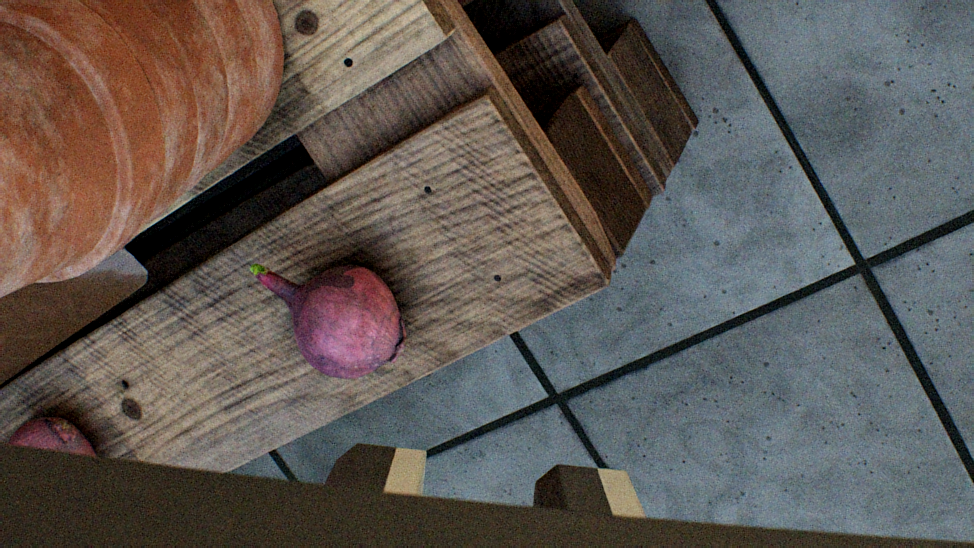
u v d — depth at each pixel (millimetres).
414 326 989
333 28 913
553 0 1037
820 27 1110
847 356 1223
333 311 924
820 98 1135
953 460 1234
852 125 1136
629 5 1150
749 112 1158
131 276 1029
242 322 1032
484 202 932
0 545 71
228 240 1185
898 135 1127
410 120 949
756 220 1196
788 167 1168
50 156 720
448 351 989
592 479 142
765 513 1314
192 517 78
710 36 1141
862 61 1111
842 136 1142
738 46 1140
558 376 1318
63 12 756
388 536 79
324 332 926
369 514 82
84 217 754
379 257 974
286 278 1004
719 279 1229
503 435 1364
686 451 1311
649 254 1239
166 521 77
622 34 1111
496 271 951
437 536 79
